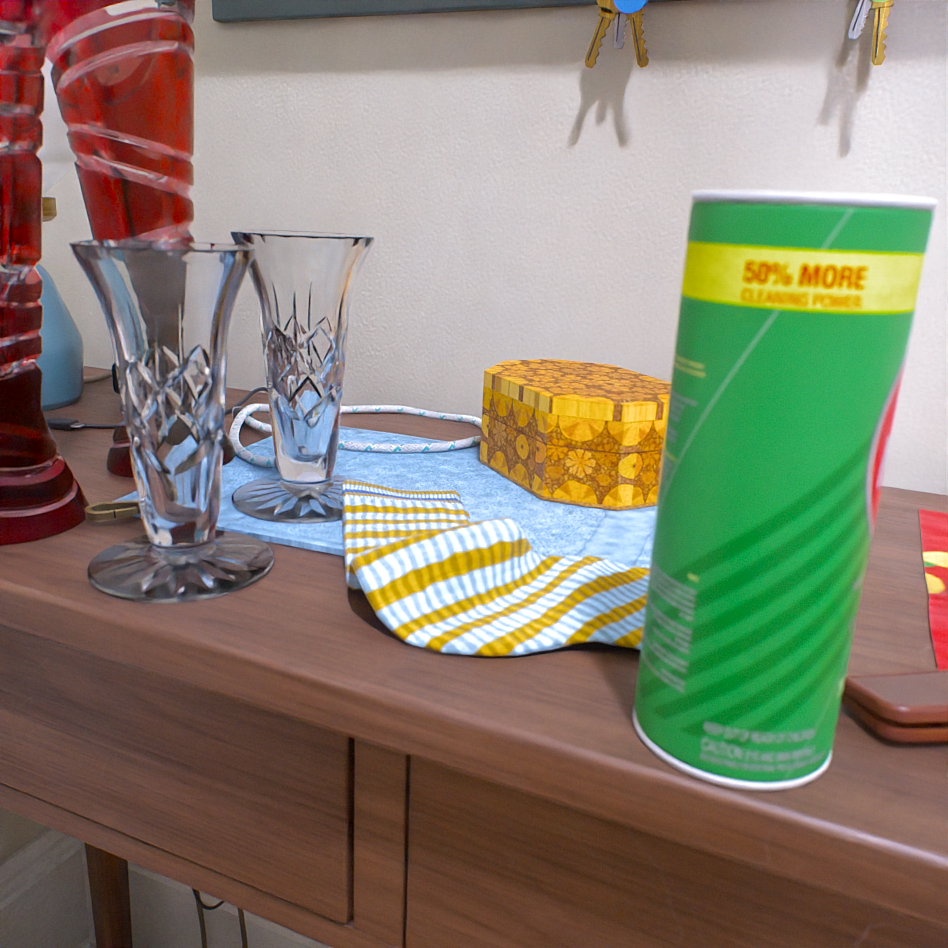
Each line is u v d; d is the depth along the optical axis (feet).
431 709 1.024
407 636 1.162
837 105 1.927
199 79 2.583
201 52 2.557
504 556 1.270
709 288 0.809
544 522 1.613
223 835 1.336
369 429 2.270
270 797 1.273
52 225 2.964
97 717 1.391
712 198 0.795
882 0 1.747
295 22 2.411
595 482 1.681
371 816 1.208
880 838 0.842
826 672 0.875
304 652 1.133
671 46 2.035
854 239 0.738
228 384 2.824
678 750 0.922
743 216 0.768
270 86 2.492
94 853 3.324
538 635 1.165
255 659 1.120
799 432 0.788
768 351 0.778
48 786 1.491
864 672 1.150
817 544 0.821
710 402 0.824
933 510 1.827
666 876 1.028
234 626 1.193
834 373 0.772
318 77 2.423
